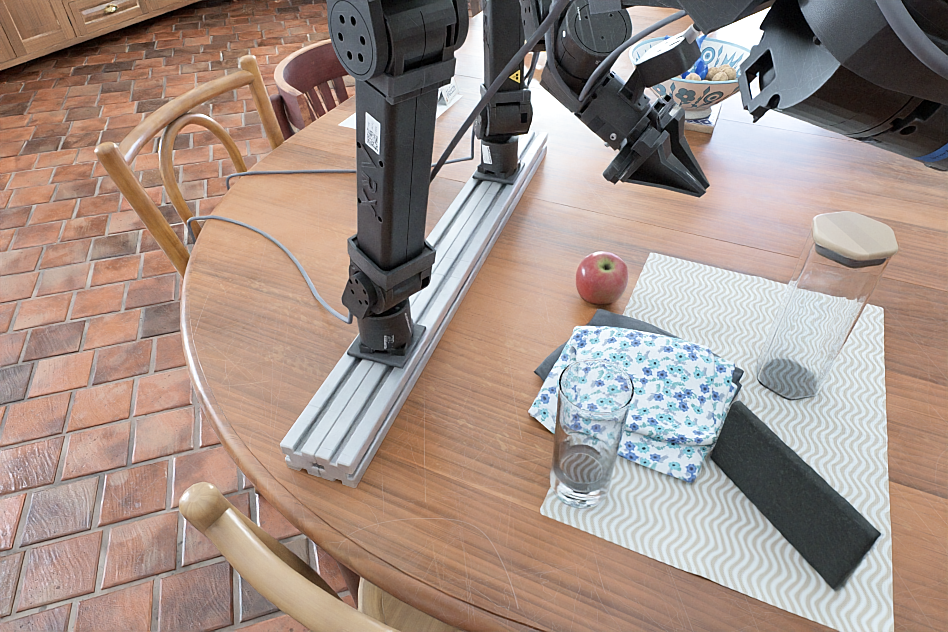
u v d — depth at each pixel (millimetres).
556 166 1137
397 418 702
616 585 559
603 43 559
